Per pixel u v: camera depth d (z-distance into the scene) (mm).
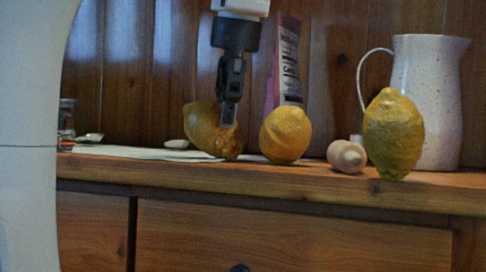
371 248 1266
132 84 2096
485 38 1711
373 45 1816
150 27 2073
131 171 1444
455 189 1196
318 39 1873
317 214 1318
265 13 1471
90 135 1826
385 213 1279
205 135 1524
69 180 1549
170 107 2045
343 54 1846
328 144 1860
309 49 1884
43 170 826
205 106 1540
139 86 2086
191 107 1551
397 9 1793
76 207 1515
